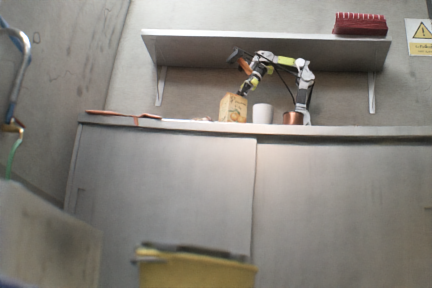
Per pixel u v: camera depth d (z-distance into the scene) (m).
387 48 2.223
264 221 1.585
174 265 0.831
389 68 2.433
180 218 1.562
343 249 1.529
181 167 1.669
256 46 2.239
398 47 2.504
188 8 2.636
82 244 0.935
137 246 0.944
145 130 1.743
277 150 1.735
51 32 1.702
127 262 1.456
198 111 2.292
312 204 1.622
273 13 2.618
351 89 2.366
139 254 0.872
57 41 1.758
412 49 2.493
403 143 1.750
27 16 1.501
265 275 1.475
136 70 2.413
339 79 2.397
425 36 2.540
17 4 1.423
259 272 1.481
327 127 1.740
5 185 0.674
